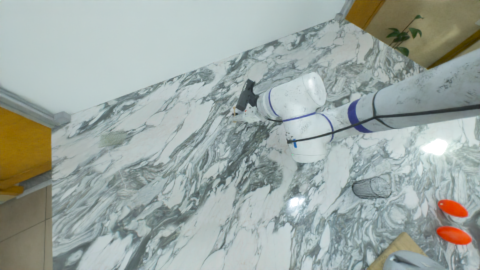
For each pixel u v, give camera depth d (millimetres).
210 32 753
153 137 669
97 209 536
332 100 785
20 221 1100
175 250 486
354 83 844
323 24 1120
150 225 516
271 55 944
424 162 637
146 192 564
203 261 474
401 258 454
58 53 534
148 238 499
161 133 679
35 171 1103
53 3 447
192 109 743
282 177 598
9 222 1096
